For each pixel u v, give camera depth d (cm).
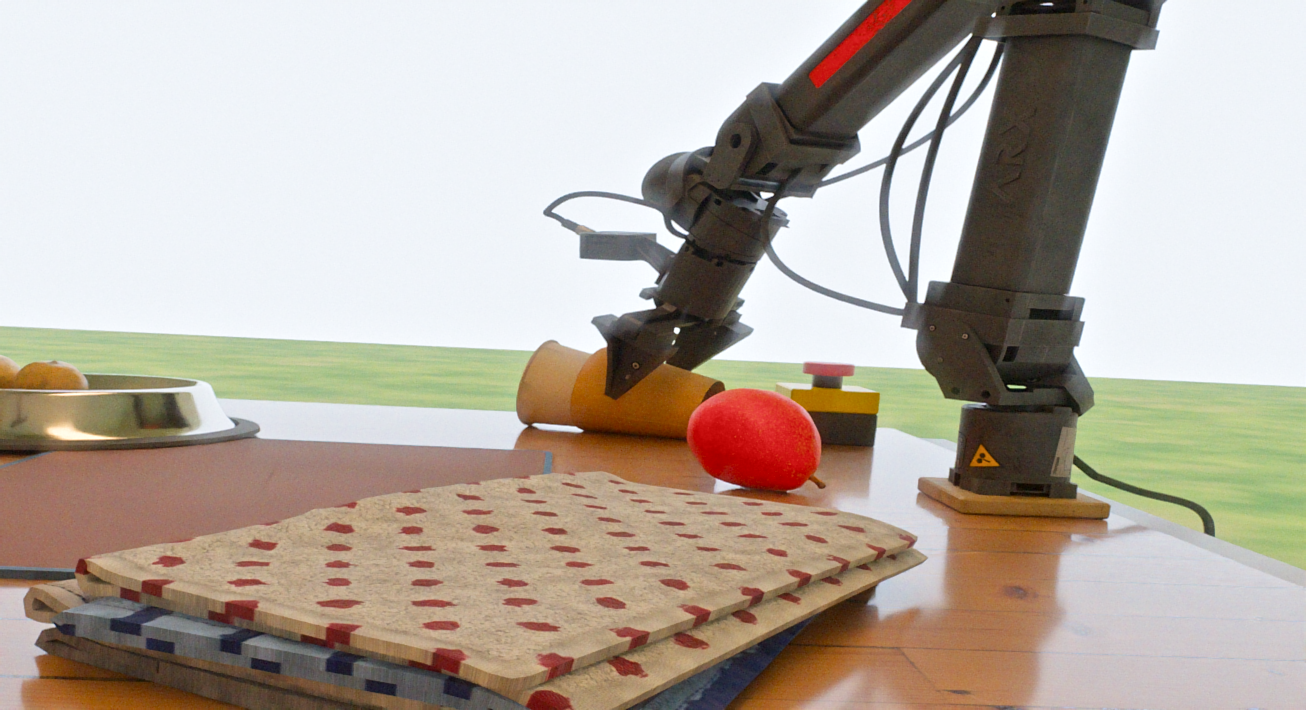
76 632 31.6
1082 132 66.0
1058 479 67.2
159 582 32.3
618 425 94.1
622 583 34.8
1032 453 66.5
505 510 43.5
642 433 94.6
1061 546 57.9
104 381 88.3
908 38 73.8
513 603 32.0
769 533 43.5
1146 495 70.1
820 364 97.2
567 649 28.6
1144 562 55.0
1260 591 50.1
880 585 47.7
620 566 37.0
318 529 39.3
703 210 87.8
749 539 42.2
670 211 89.3
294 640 29.9
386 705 28.2
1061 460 67.1
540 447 85.2
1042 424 66.4
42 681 31.7
